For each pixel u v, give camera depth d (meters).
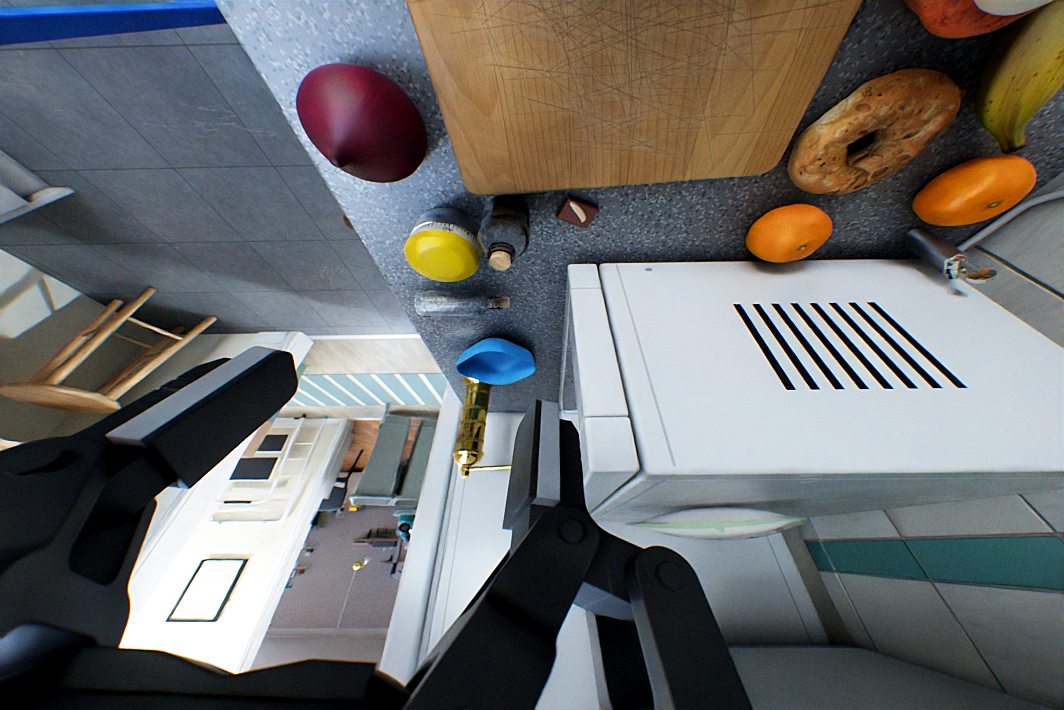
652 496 0.278
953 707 0.290
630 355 0.252
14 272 1.345
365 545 4.533
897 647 0.413
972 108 0.231
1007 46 0.189
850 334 0.263
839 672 0.371
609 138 0.230
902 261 0.331
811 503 0.328
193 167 1.033
